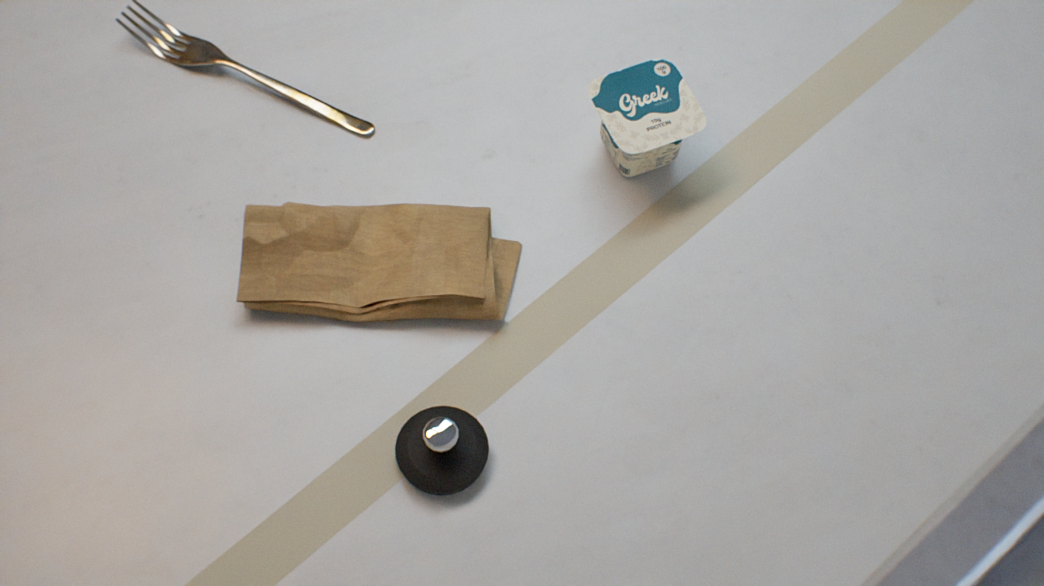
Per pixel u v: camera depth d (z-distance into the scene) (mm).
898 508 845
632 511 840
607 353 890
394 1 1024
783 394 879
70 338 886
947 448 865
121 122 966
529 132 971
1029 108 992
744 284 917
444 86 988
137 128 964
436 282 885
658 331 899
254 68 991
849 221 942
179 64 987
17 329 888
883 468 857
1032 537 223
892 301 914
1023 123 985
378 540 827
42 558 817
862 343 898
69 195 937
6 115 967
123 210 932
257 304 889
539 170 956
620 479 849
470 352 888
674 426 867
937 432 870
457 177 951
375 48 1003
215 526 829
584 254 925
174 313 896
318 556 821
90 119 967
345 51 1001
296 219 905
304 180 947
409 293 884
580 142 968
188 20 1011
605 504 841
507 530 832
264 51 999
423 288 884
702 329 900
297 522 831
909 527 839
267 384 874
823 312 908
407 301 882
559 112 980
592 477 849
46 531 825
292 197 940
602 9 1025
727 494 846
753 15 1026
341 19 1015
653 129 912
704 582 820
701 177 956
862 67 1005
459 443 842
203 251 919
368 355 885
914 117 985
